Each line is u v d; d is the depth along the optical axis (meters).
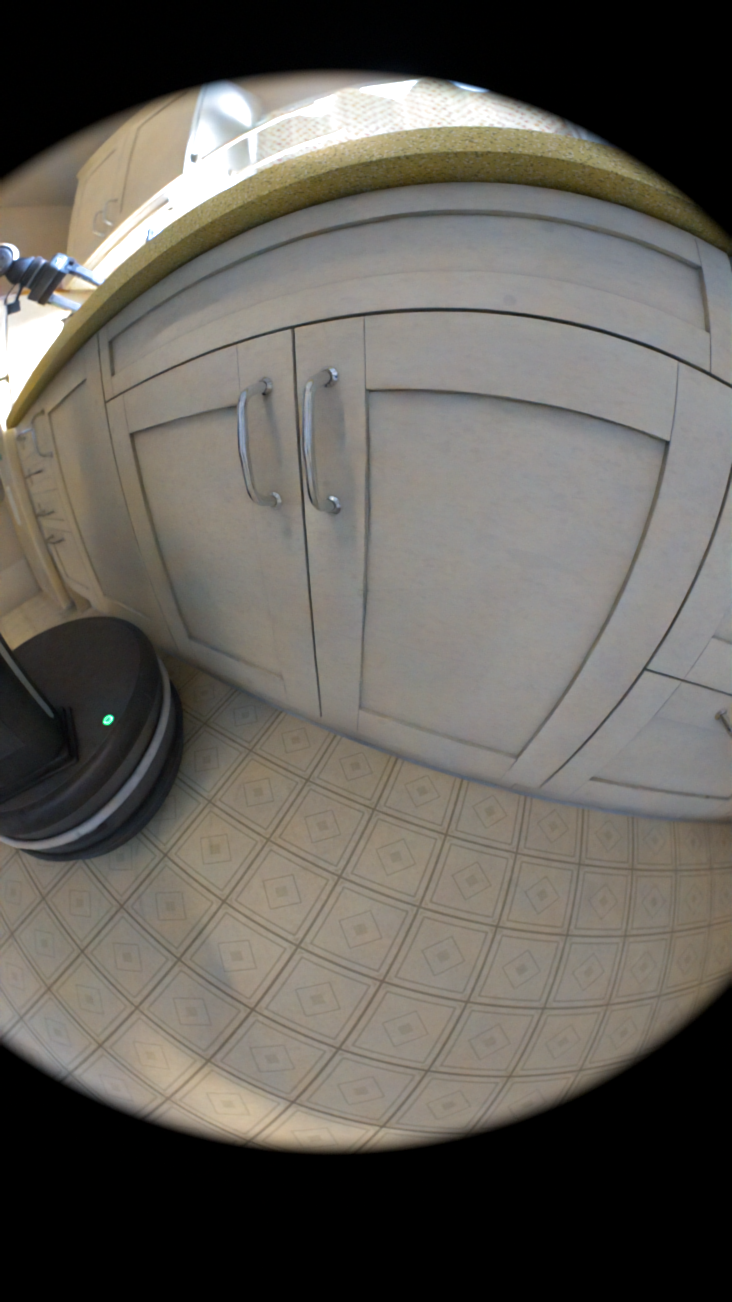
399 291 0.156
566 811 0.445
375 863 0.428
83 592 0.919
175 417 0.322
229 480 0.351
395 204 0.099
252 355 0.238
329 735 0.669
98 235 0.288
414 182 0.076
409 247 0.130
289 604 0.409
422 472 0.248
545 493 0.206
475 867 0.397
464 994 0.200
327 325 0.196
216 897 0.365
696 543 0.140
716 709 0.172
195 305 0.225
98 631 0.597
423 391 0.207
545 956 0.217
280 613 0.428
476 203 0.075
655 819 0.349
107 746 0.362
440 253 0.125
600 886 0.289
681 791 0.242
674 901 0.173
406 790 0.547
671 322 0.064
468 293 0.137
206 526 0.415
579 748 0.309
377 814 0.509
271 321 0.209
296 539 0.344
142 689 0.465
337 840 0.469
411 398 0.215
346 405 0.235
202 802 0.523
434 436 0.226
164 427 0.348
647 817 0.359
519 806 0.481
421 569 0.301
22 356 0.516
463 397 0.196
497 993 0.185
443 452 0.230
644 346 0.095
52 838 0.274
